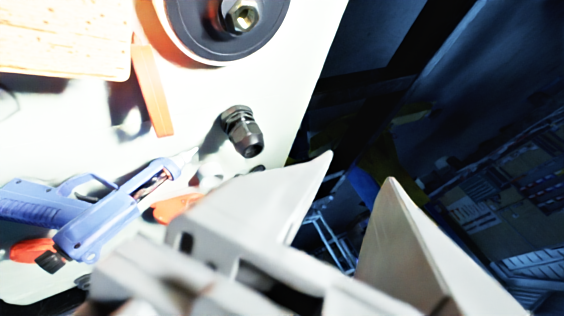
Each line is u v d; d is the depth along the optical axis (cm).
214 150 40.8
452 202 738.2
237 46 24.4
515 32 188.4
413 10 120.2
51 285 53.7
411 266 6.6
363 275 9.4
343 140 100.2
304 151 134.3
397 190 9.9
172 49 24.7
